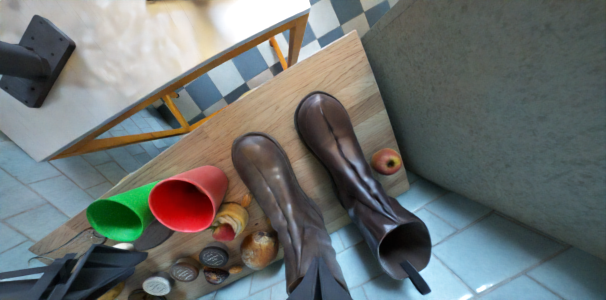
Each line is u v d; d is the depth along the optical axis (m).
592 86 0.101
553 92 0.120
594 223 0.134
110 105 0.285
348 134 0.240
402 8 0.199
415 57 0.222
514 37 0.124
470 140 0.212
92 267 0.172
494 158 0.193
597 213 0.129
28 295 0.125
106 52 0.256
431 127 0.267
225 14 0.263
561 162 0.136
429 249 0.164
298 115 0.247
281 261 0.392
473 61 0.160
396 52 0.248
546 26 0.106
